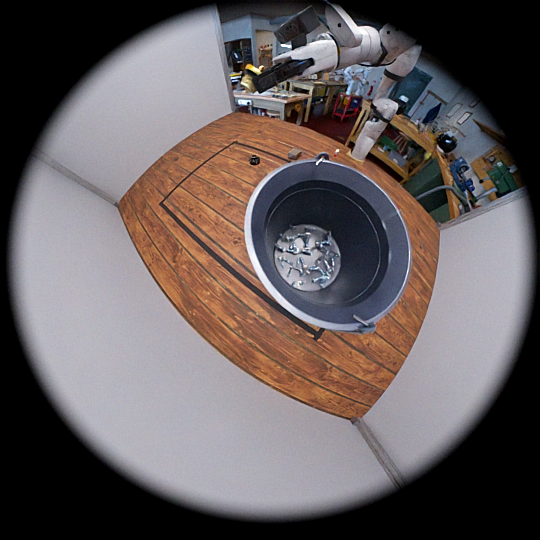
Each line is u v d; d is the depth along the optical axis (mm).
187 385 161
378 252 229
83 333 73
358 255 299
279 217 298
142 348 155
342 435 171
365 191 212
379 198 198
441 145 582
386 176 488
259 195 181
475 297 149
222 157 498
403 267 162
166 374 150
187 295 365
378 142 1345
